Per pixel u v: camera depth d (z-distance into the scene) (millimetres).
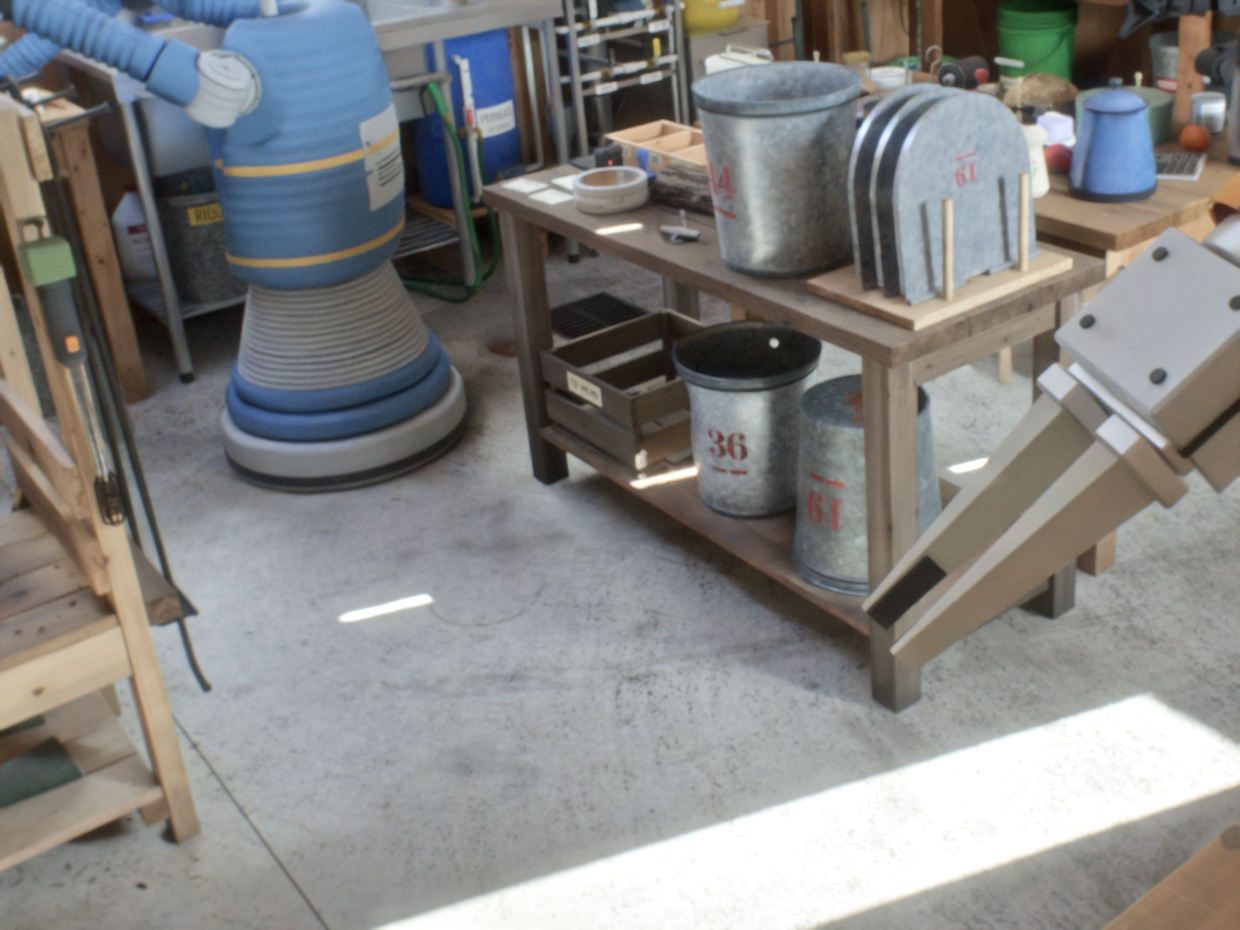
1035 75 3346
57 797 2316
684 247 2739
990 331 2449
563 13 4581
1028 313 2500
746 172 2485
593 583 3006
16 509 2566
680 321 3424
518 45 5273
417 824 2370
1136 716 2501
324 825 2383
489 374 4030
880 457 2376
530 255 3212
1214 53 3170
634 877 2229
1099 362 527
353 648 2846
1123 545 3006
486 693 2684
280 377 3435
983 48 6193
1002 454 551
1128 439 504
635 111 5293
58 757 2370
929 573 553
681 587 2970
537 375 3309
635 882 2219
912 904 2142
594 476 3438
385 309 3501
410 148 5115
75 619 2198
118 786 2331
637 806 2375
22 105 2128
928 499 2627
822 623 2819
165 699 2282
